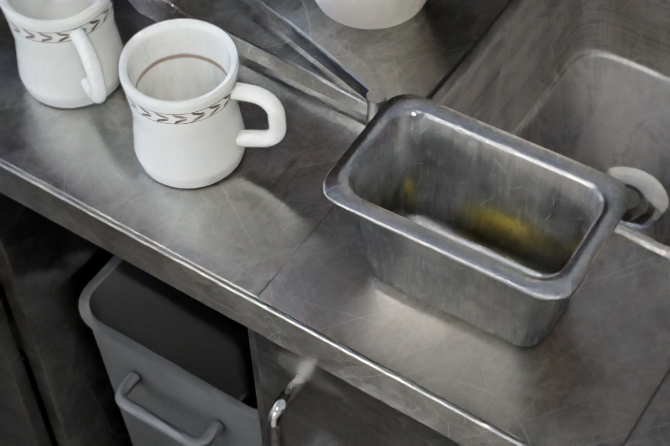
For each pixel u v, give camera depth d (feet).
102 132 3.612
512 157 3.116
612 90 4.361
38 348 4.619
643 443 3.031
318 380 3.471
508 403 3.099
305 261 3.347
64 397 4.904
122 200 3.475
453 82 3.689
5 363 4.666
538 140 4.246
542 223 3.197
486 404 3.099
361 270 3.327
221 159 3.447
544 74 4.281
